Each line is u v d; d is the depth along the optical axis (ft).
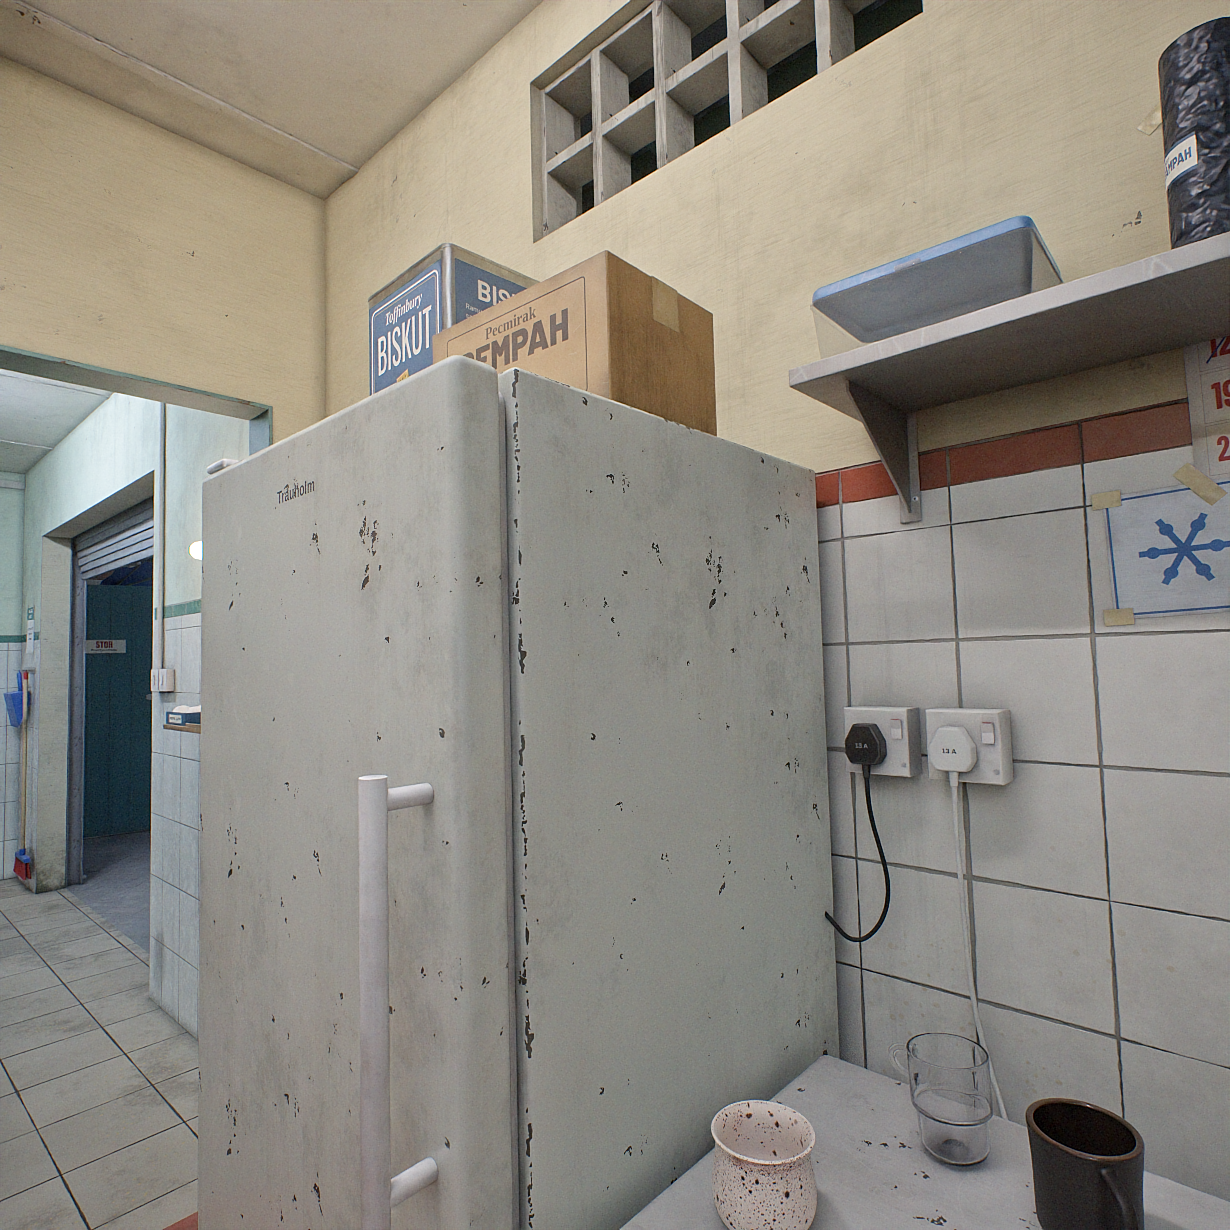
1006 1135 2.515
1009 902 2.999
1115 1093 2.744
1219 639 2.576
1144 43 2.765
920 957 3.229
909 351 2.637
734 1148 2.284
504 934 2.026
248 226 6.654
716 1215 2.190
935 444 3.241
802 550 3.366
